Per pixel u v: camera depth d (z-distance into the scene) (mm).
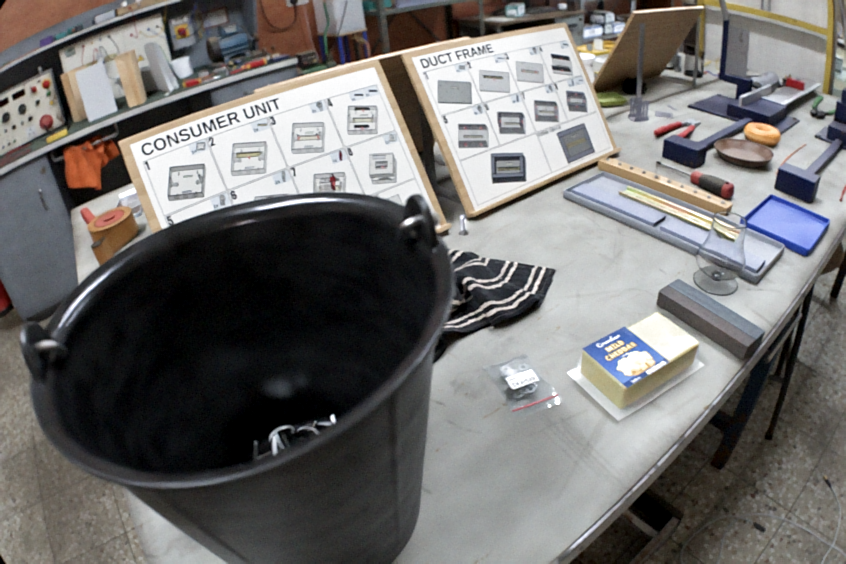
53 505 1353
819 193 925
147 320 428
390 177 857
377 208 428
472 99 944
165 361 446
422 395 339
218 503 254
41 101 1997
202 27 2648
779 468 1269
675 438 512
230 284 481
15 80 2097
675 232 816
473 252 847
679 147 1054
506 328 687
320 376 546
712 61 1925
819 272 737
